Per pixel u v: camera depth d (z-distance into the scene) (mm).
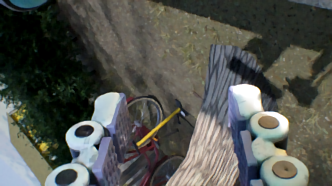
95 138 140
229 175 2171
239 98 151
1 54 4565
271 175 116
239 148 139
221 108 2150
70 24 4944
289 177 114
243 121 142
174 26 2706
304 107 2091
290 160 120
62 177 124
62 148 5411
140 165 5900
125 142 162
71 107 5252
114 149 142
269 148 129
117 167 147
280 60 2013
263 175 117
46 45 4718
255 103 149
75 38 5153
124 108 165
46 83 5037
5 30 4428
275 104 2305
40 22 4695
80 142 139
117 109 155
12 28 4310
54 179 124
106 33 4005
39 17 4669
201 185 2150
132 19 3214
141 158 5946
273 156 123
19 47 4636
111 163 139
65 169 127
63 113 5366
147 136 3569
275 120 137
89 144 138
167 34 2877
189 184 2141
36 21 4574
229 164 2172
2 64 4663
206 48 2553
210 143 2150
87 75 5412
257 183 115
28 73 4841
